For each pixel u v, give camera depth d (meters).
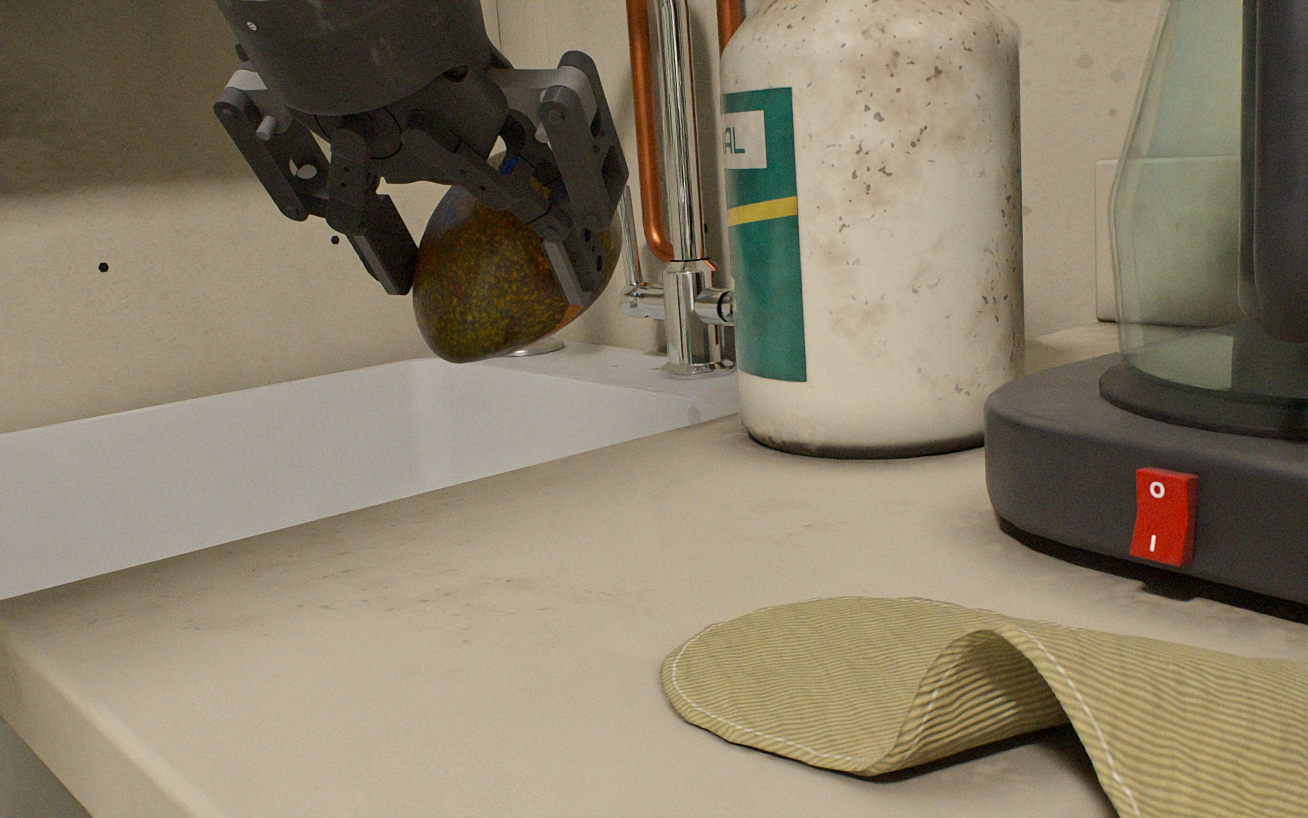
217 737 0.295
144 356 1.017
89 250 0.984
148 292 1.014
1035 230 0.792
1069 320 0.786
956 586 0.353
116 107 0.984
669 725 0.284
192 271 1.033
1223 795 0.216
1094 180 0.756
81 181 0.975
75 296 0.981
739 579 0.372
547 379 1.009
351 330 1.123
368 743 0.286
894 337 0.474
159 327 1.022
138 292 1.009
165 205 1.015
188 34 1.011
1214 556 0.319
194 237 1.031
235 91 0.465
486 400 1.081
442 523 0.449
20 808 0.449
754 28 0.483
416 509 0.469
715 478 0.480
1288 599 0.307
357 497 1.106
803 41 0.462
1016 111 0.487
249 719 0.303
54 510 0.958
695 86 0.998
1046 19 0.761
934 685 0.245
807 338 0.484
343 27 0.388
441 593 0.379
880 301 0.472
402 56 0.401
